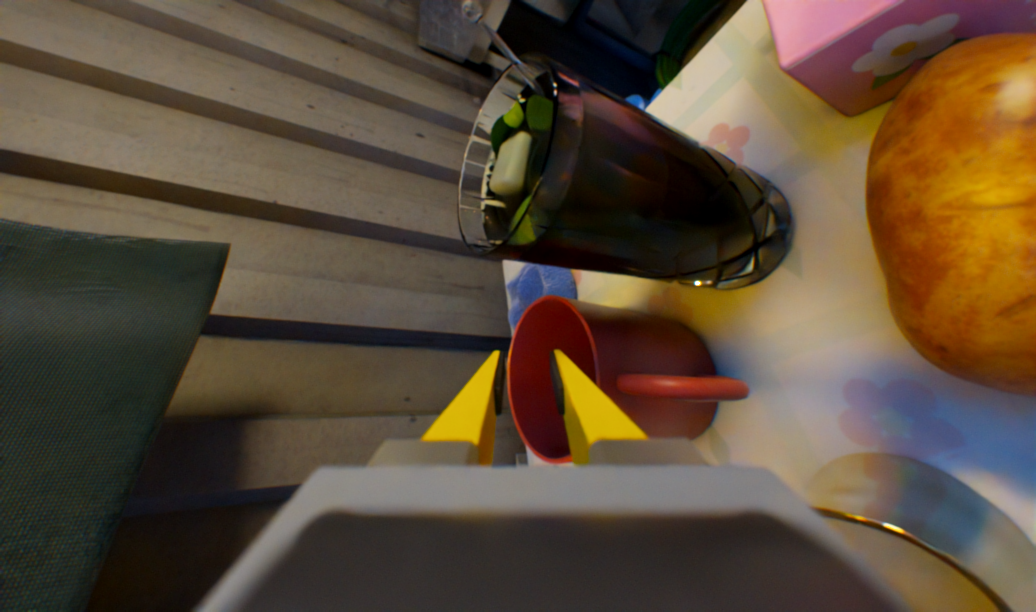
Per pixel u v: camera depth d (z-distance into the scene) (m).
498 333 0.426
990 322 0.098
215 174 0.370
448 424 0.079
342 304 0.360
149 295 0.218
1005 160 0.093
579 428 0.081
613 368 0.162
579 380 0.105
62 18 0.406
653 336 0.189
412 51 0.662
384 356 0.373
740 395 0.154
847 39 0.130
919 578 0.128
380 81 0.573
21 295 0.189
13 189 0.305
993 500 0.118
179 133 0.398
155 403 0.186
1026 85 0.094
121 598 0.223
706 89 0.241
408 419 0.332
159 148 0.358
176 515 0.251
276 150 0.444
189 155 0.368
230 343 0.318
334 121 0.483
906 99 0.120
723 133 0.224
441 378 0.389
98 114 0.369
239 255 0.360
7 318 0.177
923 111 0.112
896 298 0.118
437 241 0.467
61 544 0.153
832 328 0.161
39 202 0.309
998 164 0.094
